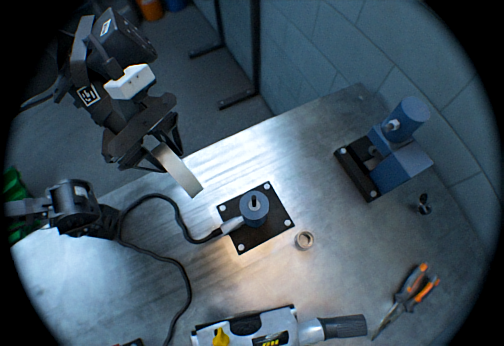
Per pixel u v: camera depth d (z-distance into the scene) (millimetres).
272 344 348
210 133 1698
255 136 648
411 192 583
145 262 533
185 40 2073
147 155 295
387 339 463
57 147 1691
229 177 605
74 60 194
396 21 534
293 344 345
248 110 1765
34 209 360
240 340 370
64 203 394
